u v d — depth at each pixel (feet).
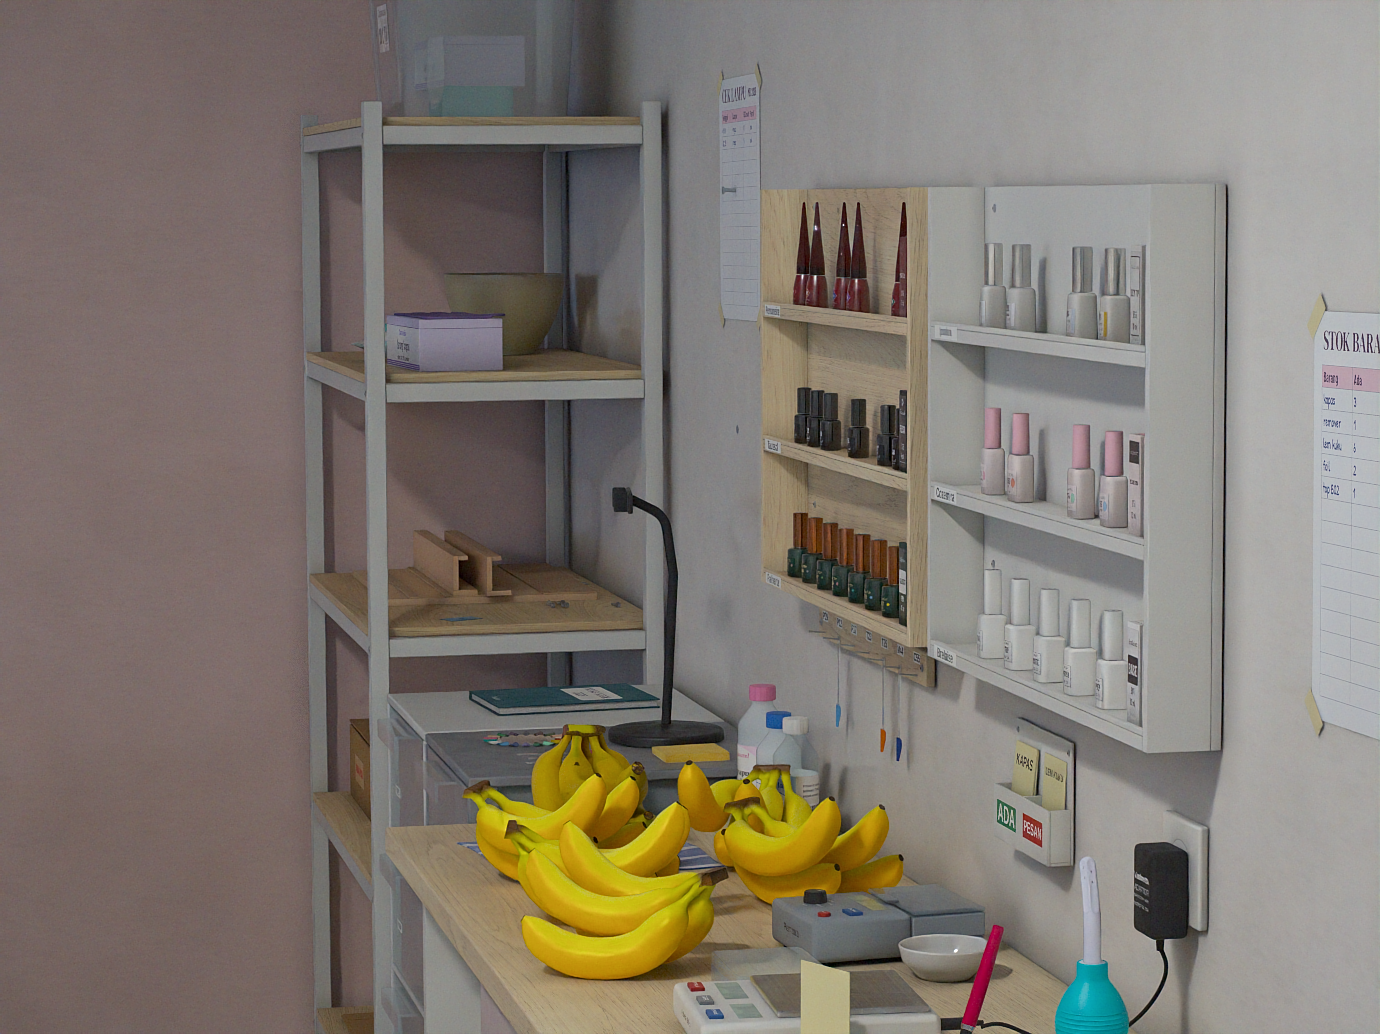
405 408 17.659
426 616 15.593
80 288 17.250
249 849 17.688
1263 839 8.626
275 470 17.543
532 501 17.846
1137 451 8.963
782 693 13.436
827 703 12.770
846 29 12.273
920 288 10.838
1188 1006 9.171
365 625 15.276
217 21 17.279
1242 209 8.658
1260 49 8.514
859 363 12.082
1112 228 9.496
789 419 12.783
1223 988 8.919
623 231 16.218
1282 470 8.447
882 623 11.244
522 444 17.808
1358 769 8.041
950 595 10.709
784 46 13.149
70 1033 17.572
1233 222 8.719
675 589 13.619
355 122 15.159
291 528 17.587
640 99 15.766
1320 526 8.215
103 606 17.416
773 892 11.201
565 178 17.623
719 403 14.366
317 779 17.516
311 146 16.879
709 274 14.487
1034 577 10.241
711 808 11.732
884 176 11.842
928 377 10.653
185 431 17.427
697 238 14.691
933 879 11.477
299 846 17.743
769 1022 9.216
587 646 15.292
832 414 12.148
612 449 16.606
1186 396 8.767
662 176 15.345
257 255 17.427
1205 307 8.757
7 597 17.308
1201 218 8.734
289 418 17.535
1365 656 7.976
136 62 17.210
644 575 15.350
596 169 16.820
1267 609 8.564
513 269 17.716
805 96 12.859
